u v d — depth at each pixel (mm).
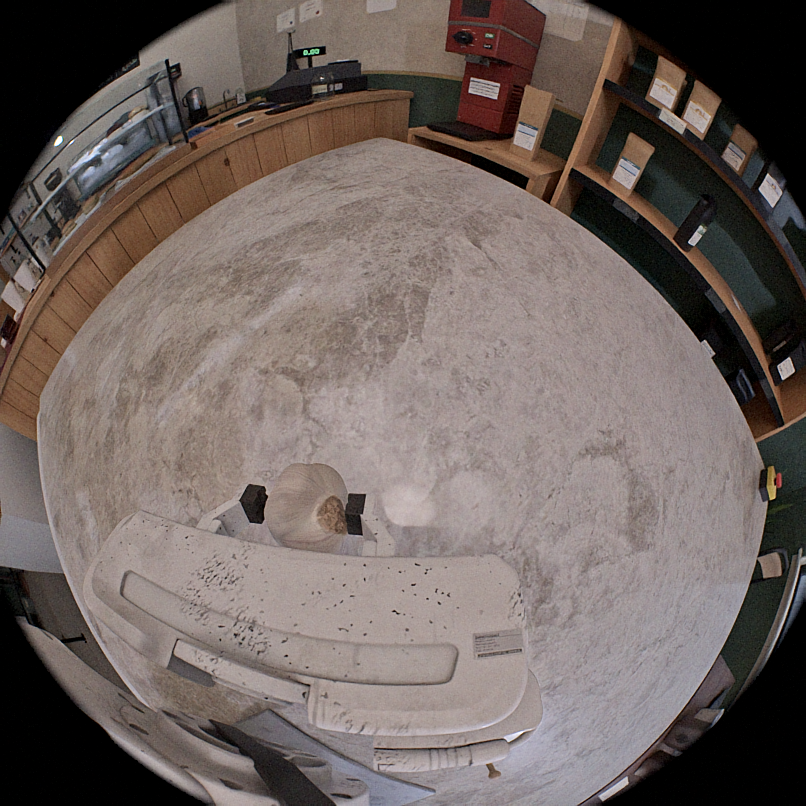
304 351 324
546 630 220
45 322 325
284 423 292
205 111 978
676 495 276
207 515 118
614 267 440
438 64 565
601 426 309
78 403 275
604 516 268
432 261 389
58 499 204
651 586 228
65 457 236
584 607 227
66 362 304
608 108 318
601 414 315
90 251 384
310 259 383
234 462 273
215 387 302
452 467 285
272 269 375
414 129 663
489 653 64
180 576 77
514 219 457
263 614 73
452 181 504
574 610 227
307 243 398
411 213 438
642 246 726
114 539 75
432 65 582
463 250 404
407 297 360
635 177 419
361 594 86
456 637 71
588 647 205
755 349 357
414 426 298
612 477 285
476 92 527
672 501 273
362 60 657
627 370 344
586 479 284
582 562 249
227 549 95
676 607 207
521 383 323
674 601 212
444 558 103
